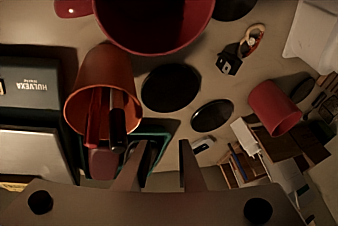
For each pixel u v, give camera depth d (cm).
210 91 30.3
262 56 27.1
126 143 14.0
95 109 13.0
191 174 7.1
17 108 17.1
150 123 32.6
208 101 32.2
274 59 28.3
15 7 12.3
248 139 35.8
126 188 6.3
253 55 26.5
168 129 35.6
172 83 25.7
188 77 25.7
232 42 23.7
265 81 31.8
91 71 14.4
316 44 19.8
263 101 30.3
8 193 30.1
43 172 24.4
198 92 29.7
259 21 21.8
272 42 25.2
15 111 17.0
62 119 20.6
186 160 8.2
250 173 49.1
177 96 28.0
